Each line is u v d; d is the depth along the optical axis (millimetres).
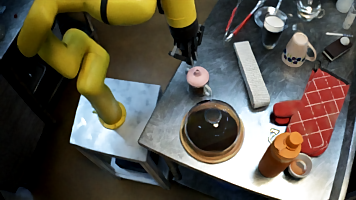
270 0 1236
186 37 695
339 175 795
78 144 935
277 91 984
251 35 1110
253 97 909
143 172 1411
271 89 985
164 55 2048
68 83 1786
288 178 814
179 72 975
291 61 1027
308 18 1192
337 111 920
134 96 1101
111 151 954
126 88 1115
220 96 945
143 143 813
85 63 804
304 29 1165
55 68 689
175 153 813
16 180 1085
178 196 1503
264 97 912
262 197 1370
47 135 1482
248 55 1005
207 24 1113
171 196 1496
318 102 927
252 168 820
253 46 1080
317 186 806
